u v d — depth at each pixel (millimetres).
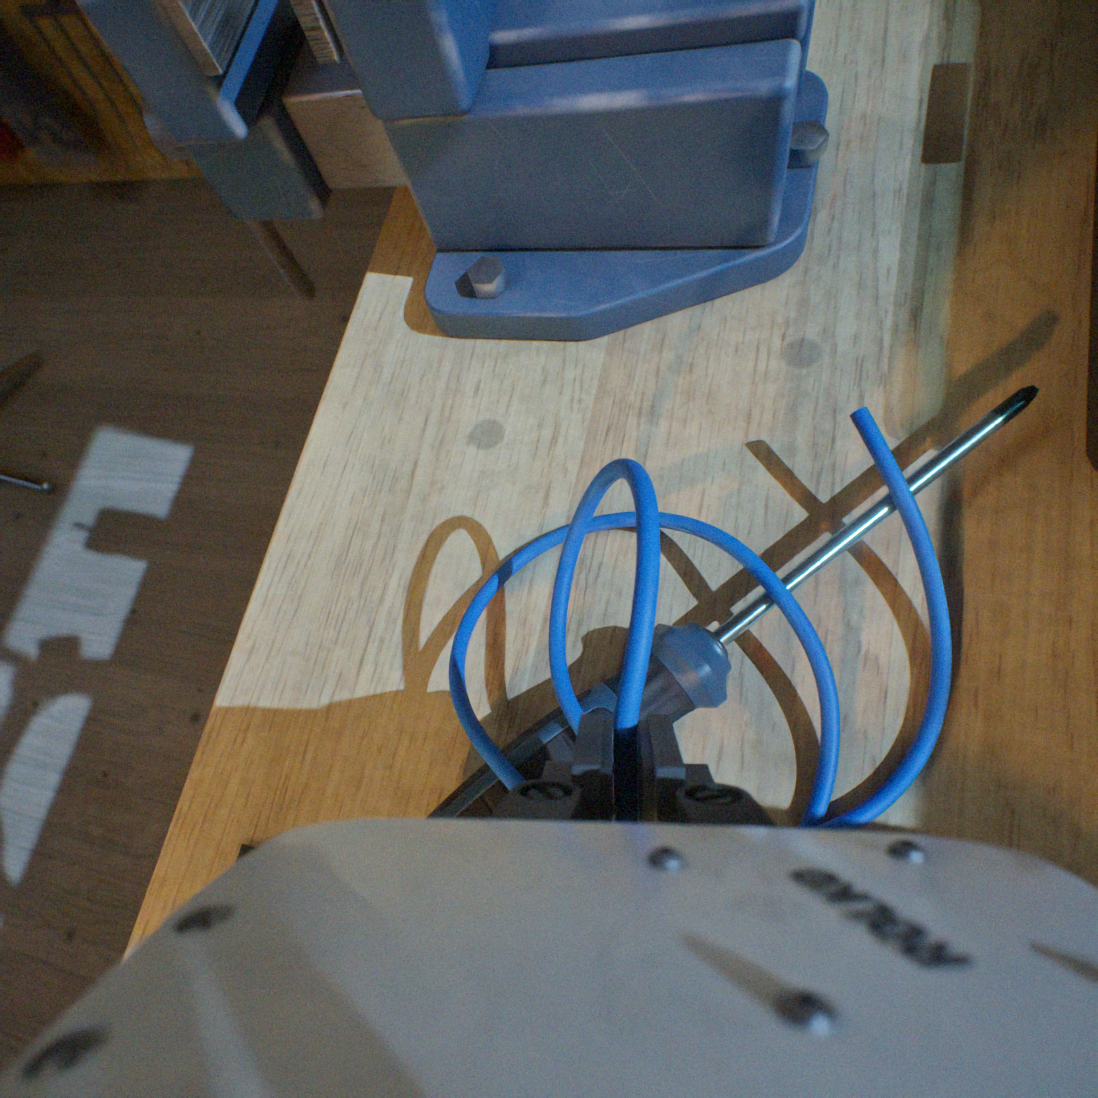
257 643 283
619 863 77
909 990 53
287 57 286
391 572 279
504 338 302
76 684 1425
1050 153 268
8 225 2007
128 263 1825
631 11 226
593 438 276
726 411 266
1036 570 222
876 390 254
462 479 285
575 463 275
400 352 315
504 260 296
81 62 1640
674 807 128
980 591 224
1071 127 269
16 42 1635
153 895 259
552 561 263
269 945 63
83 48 1604
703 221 261
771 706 228
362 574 282
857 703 222
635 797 160
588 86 232
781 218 269
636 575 159
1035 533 225
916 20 304
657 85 224
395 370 312
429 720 255
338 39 228
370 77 234
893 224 275
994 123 278
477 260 289
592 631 251
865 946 59
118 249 1853
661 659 215
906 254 269
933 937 61
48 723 1411
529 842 85
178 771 1303
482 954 59
